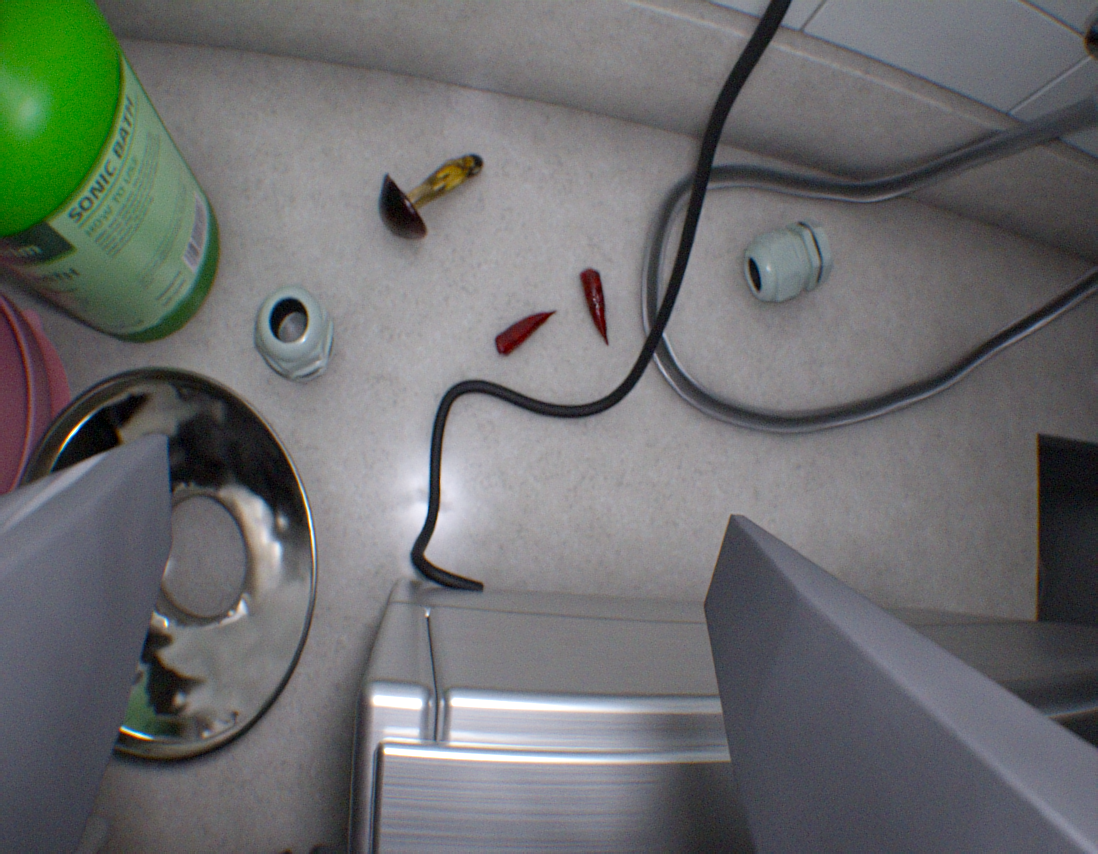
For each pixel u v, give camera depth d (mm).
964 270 482
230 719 273
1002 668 174
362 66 389
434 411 375
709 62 364
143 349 340
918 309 465
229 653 296
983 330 479
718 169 426
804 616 55
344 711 342
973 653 205
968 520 452
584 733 127
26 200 188
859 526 429
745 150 447
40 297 328
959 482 454
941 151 413
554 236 406
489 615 236
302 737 334
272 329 318
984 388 471
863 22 333
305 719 336
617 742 129
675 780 125
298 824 327
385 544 359
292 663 266
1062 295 420
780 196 449
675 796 125
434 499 362
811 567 61
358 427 364
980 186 444
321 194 376
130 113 222
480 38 361
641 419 403
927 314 466
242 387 352
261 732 329
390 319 376
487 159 403
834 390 438
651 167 428
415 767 115
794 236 413
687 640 217
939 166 413
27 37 173
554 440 389
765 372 427
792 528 417
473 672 139
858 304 452
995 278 489
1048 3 291
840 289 450
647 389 407
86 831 267
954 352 468
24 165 181
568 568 381
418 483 368
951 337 469
